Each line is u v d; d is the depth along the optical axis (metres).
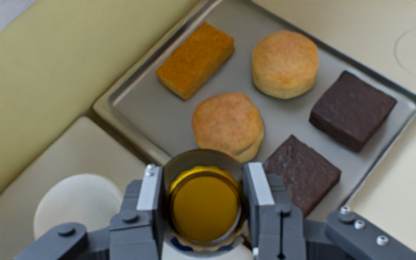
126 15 0.483
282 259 0.114
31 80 0.432
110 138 0.493
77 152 0.488
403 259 0.121
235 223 0.165
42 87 0.448
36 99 0.452
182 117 0.489
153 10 0.514
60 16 0.414
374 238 0.130
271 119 0.476
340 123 0.433
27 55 0.411
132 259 0.117
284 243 0.121
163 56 0.526
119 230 0.139
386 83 0.472
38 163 0.488
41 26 0.404
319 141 0.459
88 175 0.424
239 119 0.427
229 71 0.507
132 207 0.162
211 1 0.544
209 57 0.490
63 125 0.508
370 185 0.435
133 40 0.517
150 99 0.504
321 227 0.146
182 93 0.481
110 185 0.418
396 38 0.503
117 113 0.485
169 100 0.500
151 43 0.547
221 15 0.542
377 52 0.498
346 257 0.137
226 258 0.422
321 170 0.416
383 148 0.447
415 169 0.437
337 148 0.453
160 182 0.171
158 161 0.478
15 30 0.385
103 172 0.474
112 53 0.502
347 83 0.450
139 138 0.487
